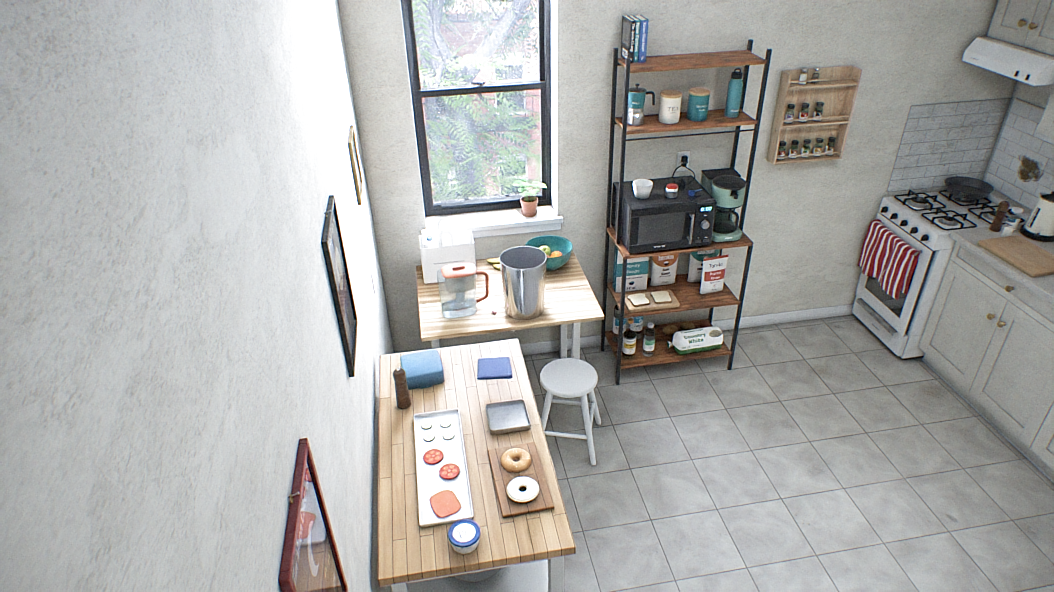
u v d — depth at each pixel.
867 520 3.249
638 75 3.544
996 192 4.192
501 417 2.573
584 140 3.682
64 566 0.490
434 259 3.620
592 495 3.408
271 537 1.033
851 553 3.097
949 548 3.109
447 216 3.917
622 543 3.167
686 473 3.517
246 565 0.900
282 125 1.487
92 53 0.626
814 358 4.293
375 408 2.744
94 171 0.604
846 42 3.650
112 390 0.592
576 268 3.794
